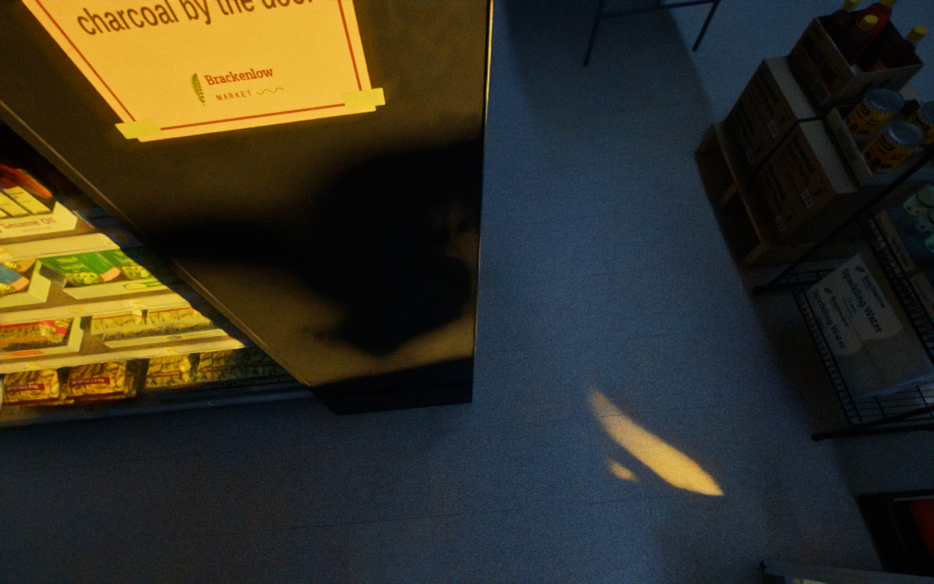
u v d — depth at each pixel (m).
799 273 1.536
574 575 1.382
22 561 1.544
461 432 1.576
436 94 0.463
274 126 0.484
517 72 2.210
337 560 1.457
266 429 1.643
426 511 1.489
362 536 1.478
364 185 0.575
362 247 0.697
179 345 1.372
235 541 1.507
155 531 1.543
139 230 0.622
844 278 1.326
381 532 1.477
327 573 1.446
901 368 1.204
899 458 1.424
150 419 1.698
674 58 2.152
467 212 0.639
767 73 1.554
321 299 0.837
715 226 1.792
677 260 1.751
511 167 1.994
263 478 1.578
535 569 1.398
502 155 2.024
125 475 1.626
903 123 1.263
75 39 0.387
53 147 0.487
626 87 2.110
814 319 1.456
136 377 1.562
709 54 2.142
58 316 1.212
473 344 1.099
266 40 0.400
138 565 1.506
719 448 1.482
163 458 1.637
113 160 0.509
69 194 0.851
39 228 0.926
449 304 0.895
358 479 1.547
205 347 1.388
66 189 0.841
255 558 1.482
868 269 1.251
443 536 1.456
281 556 1.477
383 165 0.546
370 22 0.393
